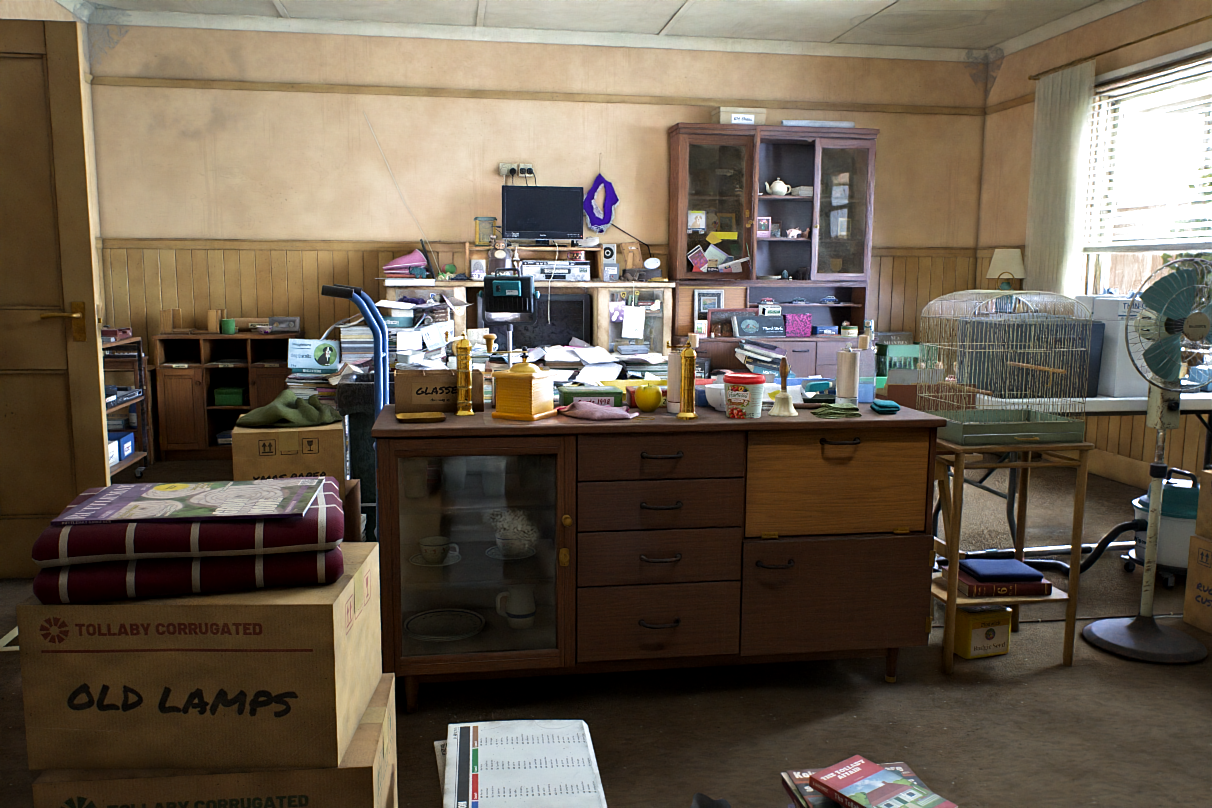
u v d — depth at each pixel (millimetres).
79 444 3581
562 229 6250
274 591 1150
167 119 6049
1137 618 3051
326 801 1135
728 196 6412
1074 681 2779
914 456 2629
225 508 1168
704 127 6272
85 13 5820
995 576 2885
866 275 6599
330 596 1133
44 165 3448
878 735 2444
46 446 3580
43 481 3595
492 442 2418
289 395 2629
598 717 2533
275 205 6217
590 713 2556
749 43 6512
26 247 3477
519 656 2506
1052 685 2751
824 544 2599
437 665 2475
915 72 6756
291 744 1128
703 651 2587
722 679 2777
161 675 1114
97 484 3609
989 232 6843
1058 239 5819
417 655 2481
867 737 2433
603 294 6104
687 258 6653
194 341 6215
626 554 2516
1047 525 4530
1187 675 2826
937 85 6794
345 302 6356
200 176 6124
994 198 6774
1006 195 6628
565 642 2520
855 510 2624
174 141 6072
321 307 6337
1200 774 2262
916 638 2681
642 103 6487
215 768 1129
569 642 2521
